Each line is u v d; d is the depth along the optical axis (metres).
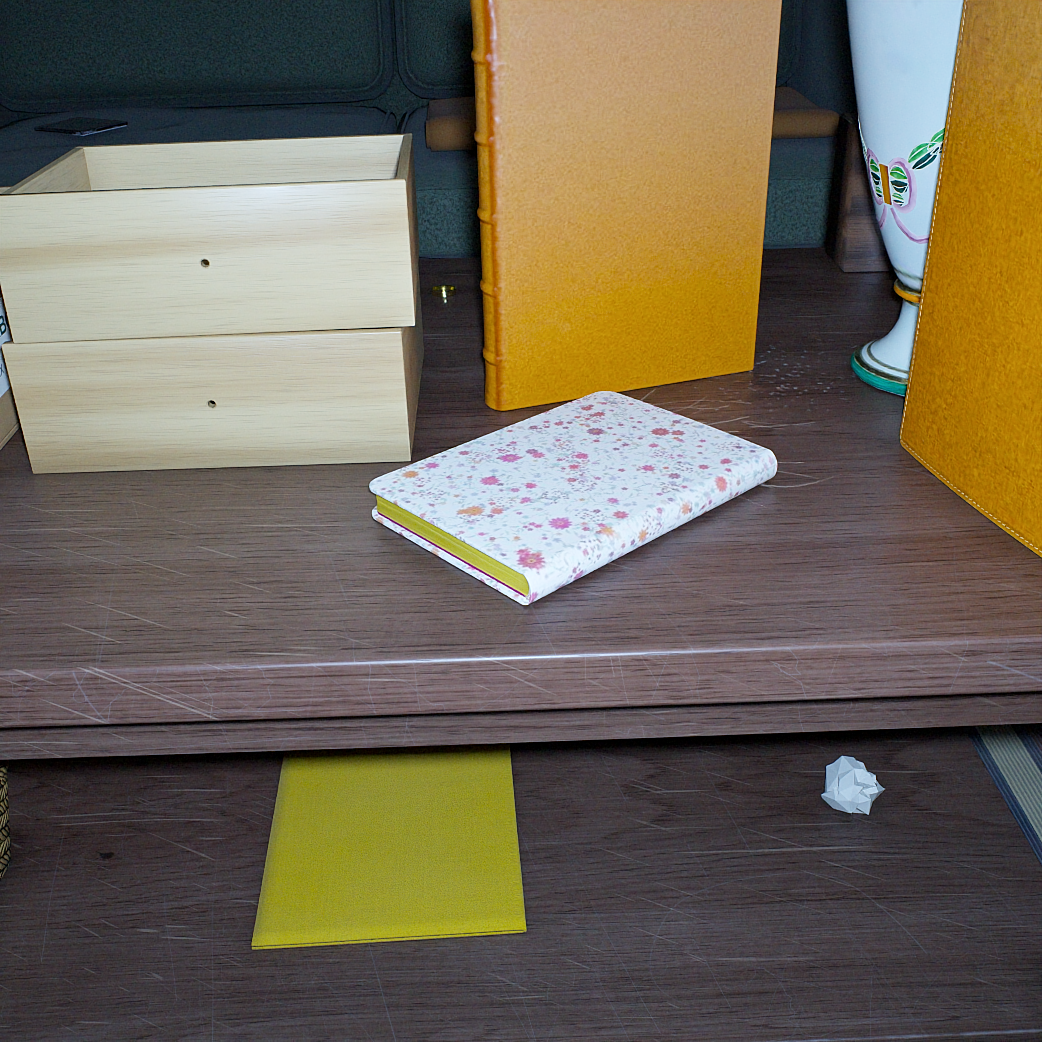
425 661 0.486
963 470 0.593
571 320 0.698
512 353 0.695
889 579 0.531
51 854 0.818
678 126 0.665
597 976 0.716
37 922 0.764
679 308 0.720
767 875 0.786
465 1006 0.699
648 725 0.555
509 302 0.679
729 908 0.761
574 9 0.615
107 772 0.894
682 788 0.864
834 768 0.843
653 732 0.558
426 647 0.492
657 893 0.774
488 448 0.621
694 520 0.584
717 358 0.746
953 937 0.735
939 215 0.589
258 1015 0.697
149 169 0.735
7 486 0.637
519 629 0.503
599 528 0.542
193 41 1.797
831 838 0.815
